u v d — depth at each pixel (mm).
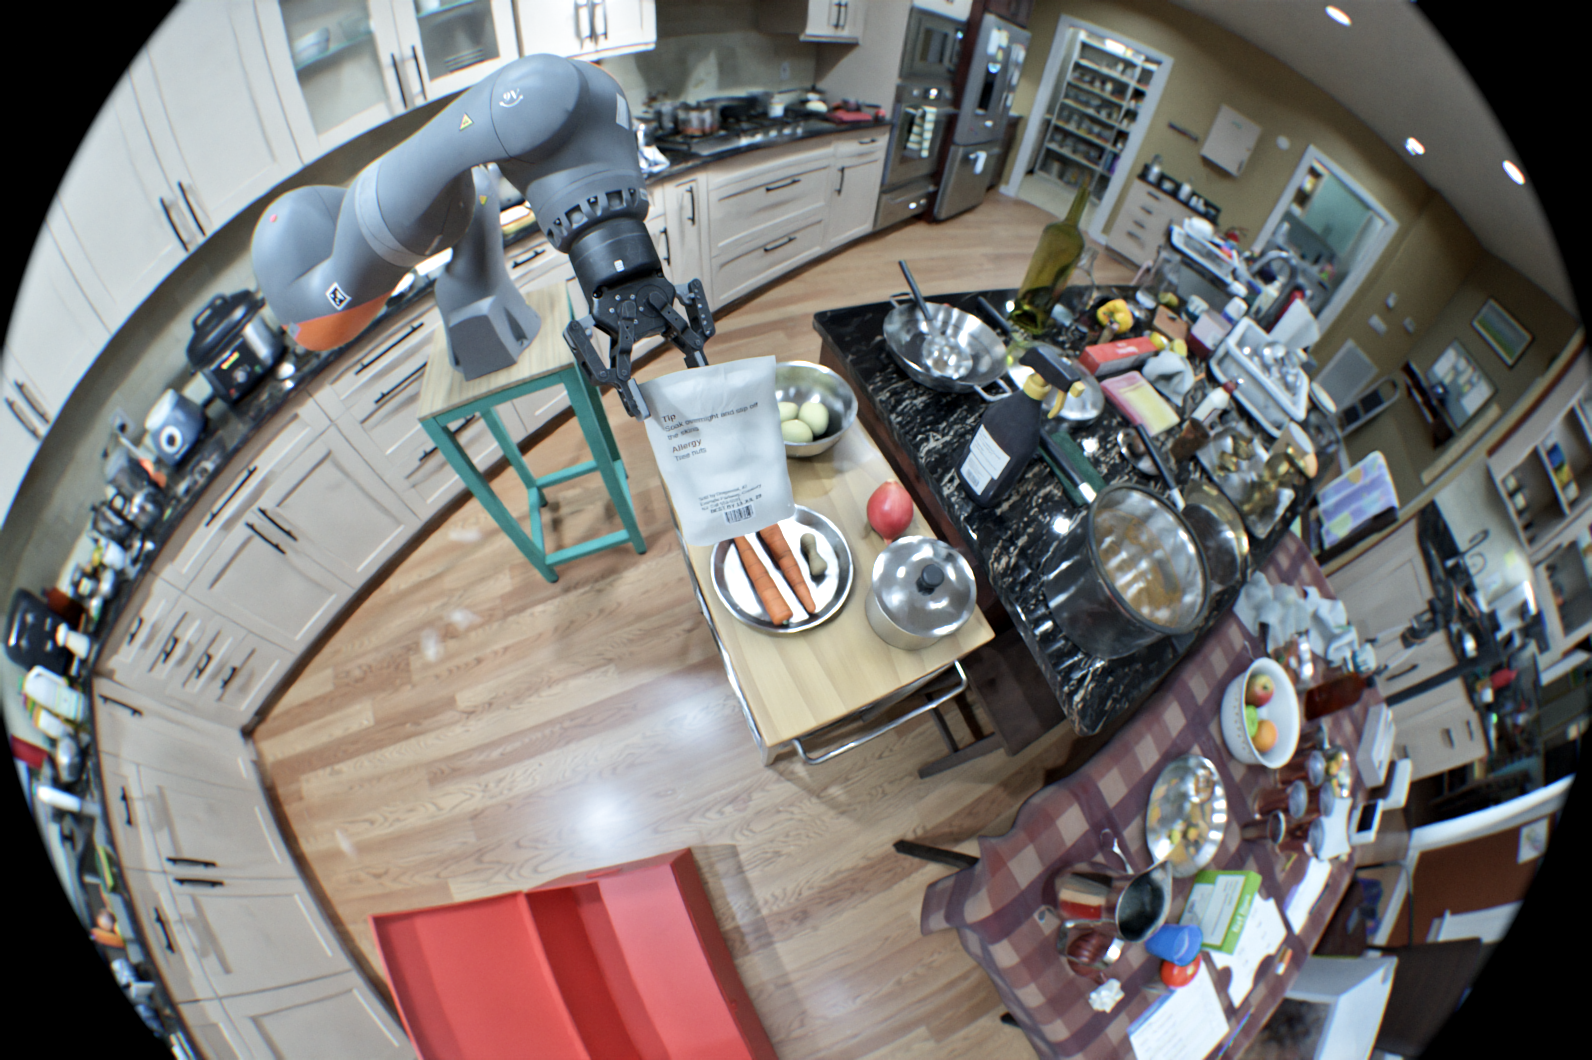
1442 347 1199
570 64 223
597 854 1126
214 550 727
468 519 1642
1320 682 732
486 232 664
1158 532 600
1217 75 1690
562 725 1311
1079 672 581
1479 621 382
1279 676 658
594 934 994
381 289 357
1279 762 561
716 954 881
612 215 319
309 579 1113
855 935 1062
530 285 1321
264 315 751
